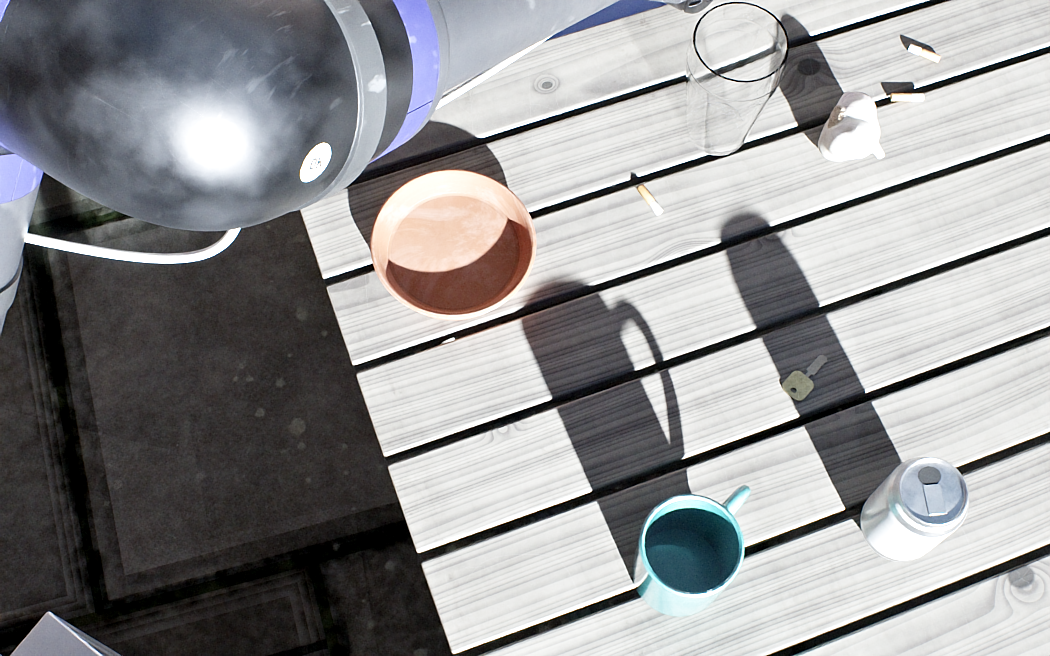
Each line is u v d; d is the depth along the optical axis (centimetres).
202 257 70.5
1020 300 124.4
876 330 123.2
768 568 114.7
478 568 114.6
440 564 114.7
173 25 51.4
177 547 187.7
